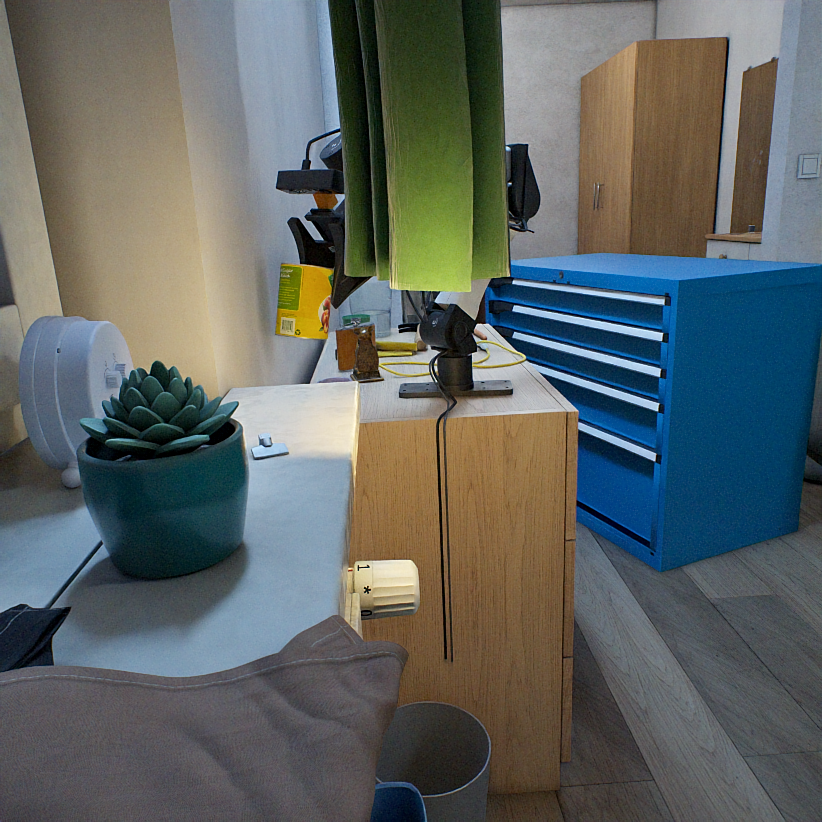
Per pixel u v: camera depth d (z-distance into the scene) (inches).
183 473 12.86
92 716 8.85
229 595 12.90
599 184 199.28
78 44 23.59
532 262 101.30
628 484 84.49
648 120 174.61
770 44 153.38
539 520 44.52
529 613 46.40
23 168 22.14
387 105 22.72
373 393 48.94
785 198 105.14
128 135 24.45
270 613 12.25
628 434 83.06
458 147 22.33
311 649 10.73
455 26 21.46
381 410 44.61
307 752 8.36
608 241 198.11
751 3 159.96
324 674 10.30
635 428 81.75
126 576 13.79
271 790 7.67
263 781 7.88
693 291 71.37
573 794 50.19
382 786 17.23
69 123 24.26
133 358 26.65
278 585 13.17
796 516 87.10
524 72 215.06
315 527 15.56
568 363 92.10
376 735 9.19
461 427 42.53
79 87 23.96
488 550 44.95
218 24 31.07
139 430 13.25
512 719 48.72
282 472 19.03
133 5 23.34
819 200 105.46
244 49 37.34
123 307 26.10
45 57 23.65
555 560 45.38
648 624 69.89
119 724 8.84
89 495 13.15
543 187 224.86
